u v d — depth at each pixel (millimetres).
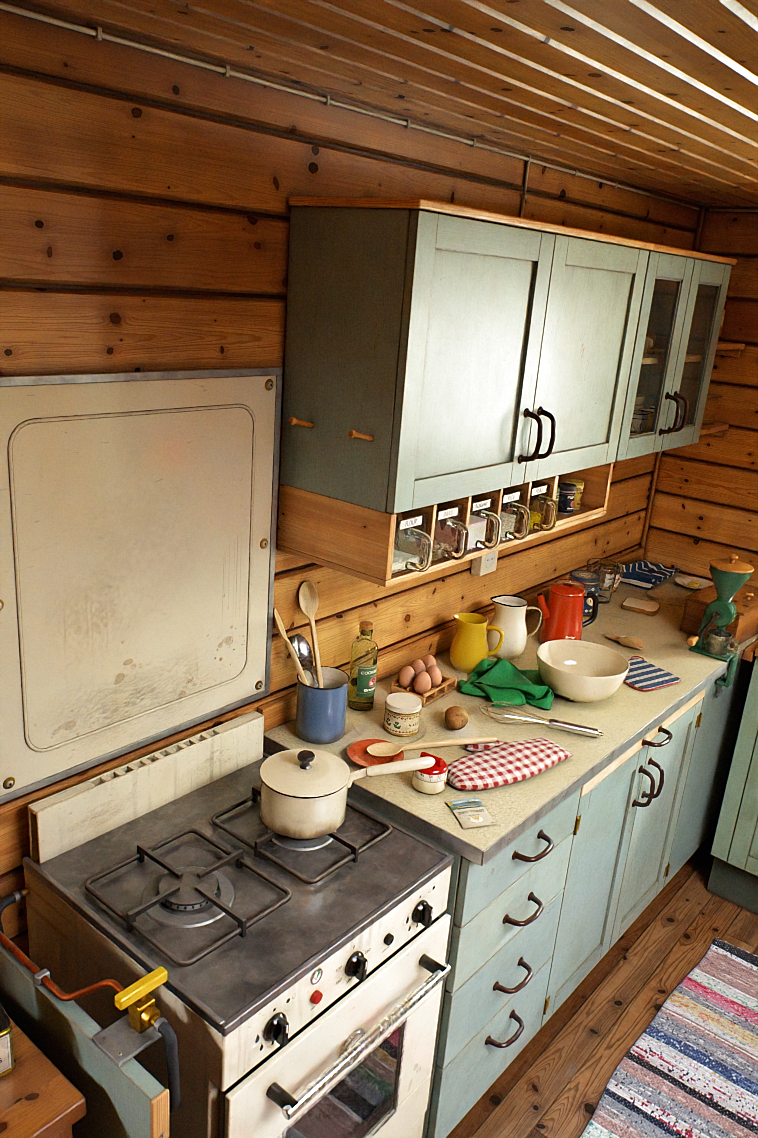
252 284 1615
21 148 1238
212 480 1642
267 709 1927
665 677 2369
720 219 2991
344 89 1582
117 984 1222
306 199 1594
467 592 2493
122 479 1490
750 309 2987
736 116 1547
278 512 1833
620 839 2303
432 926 1606
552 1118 2091
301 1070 1370
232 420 1642
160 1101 1108
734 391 3073
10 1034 1173
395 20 1135
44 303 1323
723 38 1099
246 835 1622
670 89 1388
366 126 1731
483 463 1830
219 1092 1279
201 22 1218
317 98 1609
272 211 1611
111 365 1436
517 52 1241
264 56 1383
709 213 3009
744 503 3127
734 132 1714
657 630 2726
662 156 2040
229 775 1809
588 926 2292
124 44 1308
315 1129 1700
